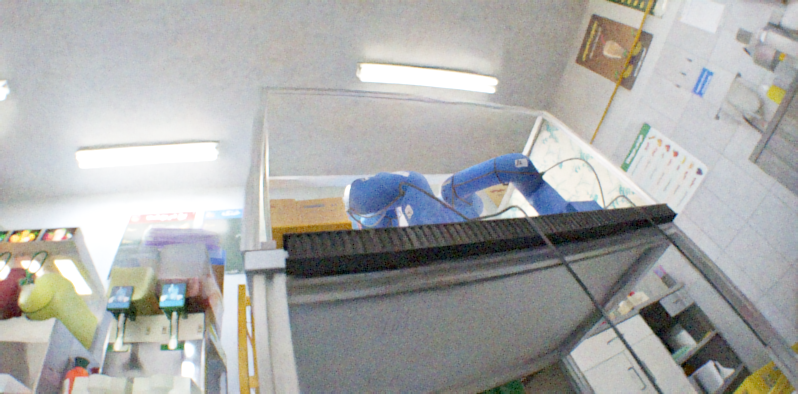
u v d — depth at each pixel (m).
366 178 0.728
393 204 0.729
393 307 0.525
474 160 3.300
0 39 1.213
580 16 2.585
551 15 2.511
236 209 2.418
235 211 2.399
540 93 3.018
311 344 0.526
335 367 0.610
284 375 0.295
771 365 0.874
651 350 1.387
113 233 1.939
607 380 1.235
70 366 0.837
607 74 2.468
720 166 1.654
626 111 2.345
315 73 2.284
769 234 1.348
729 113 1.516
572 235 0.541
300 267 0.379
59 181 1.971
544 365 1.037
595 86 2.609
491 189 3.333
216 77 2.049
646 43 2.066
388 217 1.037
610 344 1.400
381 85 2.508
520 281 0.614
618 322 1.508
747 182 1.481
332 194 2.800
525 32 2.557
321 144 2.667
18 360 0.661
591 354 1.343
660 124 2.065
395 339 0.602
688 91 1.813
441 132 2.964
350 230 0.424
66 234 1.021
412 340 0.627
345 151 2.781
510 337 0.809
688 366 1.710
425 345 0.663
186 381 0.748
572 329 0.995
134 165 2.185
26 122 1.600
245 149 2.466
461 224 0.482
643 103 2.181
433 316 0.588
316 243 0.395
